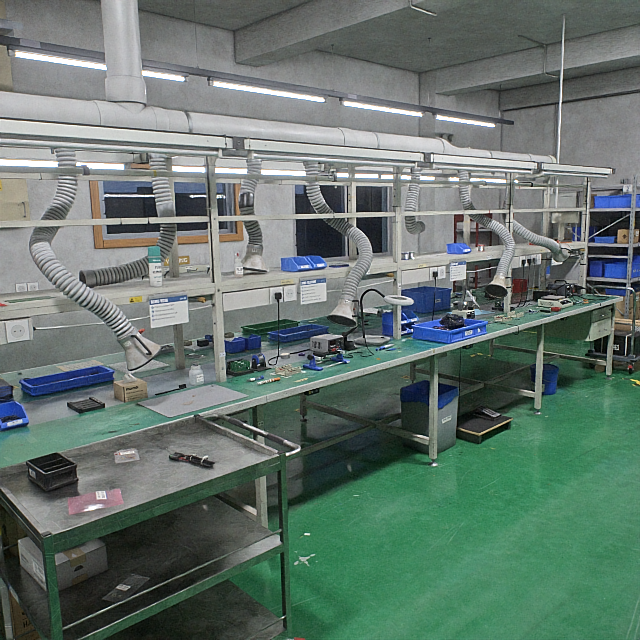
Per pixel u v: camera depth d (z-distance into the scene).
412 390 4.368
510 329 4.366
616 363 6.485
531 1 5.442
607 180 8.623
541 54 6.942
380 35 6.390
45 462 2.042
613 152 8.516
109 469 2.066
